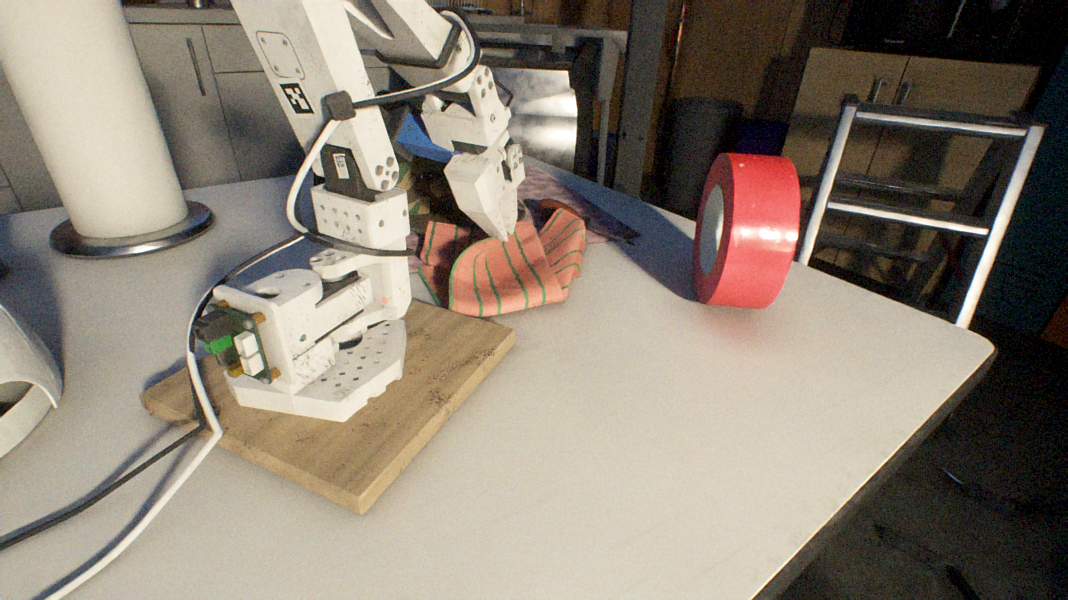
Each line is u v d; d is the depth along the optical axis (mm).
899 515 1153
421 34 298
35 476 276
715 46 2761
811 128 2047
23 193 1543
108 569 233
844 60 1889
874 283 2075
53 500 263
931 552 1037
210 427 292
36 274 464
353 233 314
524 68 1622
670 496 280
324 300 300
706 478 292
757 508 275
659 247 569
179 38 1608
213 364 340
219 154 1804
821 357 398
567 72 1613
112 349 373
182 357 368
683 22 2804
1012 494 1216
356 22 302
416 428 297
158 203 520
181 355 370
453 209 590
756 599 234
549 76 1620
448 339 376
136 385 341
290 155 1943
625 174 1790
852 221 2021
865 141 1907
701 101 2804
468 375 341
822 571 1030
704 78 2865
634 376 369
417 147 420
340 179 305
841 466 303
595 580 238
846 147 1964
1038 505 1162
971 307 1278
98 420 312
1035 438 1383
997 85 1577
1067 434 1401
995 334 1778
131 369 355
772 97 2592
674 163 2755
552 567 242
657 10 1514
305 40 243
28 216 577
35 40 419
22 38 417
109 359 363
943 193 1495
